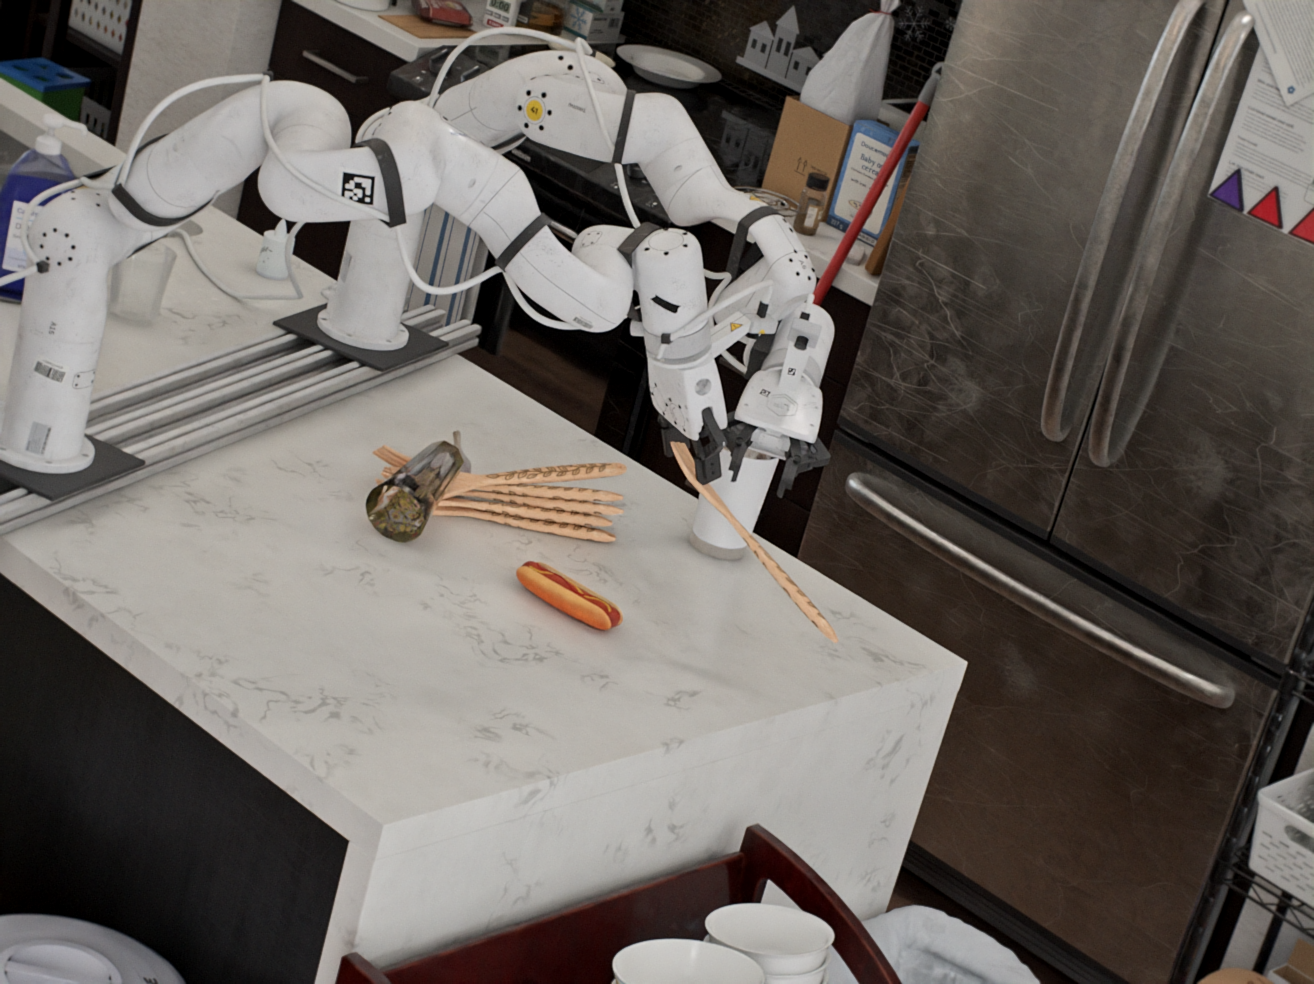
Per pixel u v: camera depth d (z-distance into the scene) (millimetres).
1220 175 4381
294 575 3366
